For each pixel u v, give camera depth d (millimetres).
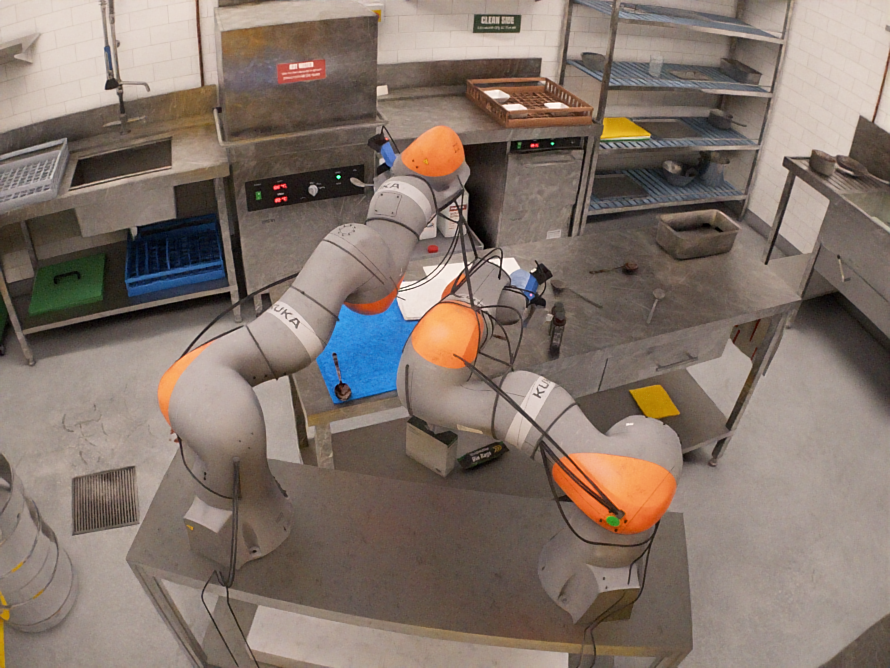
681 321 1908
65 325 3157
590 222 4172
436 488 1554
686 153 4477
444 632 1272
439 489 1552
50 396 2753
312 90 2585
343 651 1730
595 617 1259
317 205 2951
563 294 1979
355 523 1465
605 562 1214
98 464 2481
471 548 1427
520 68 3608
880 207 3013
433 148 1513
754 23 3731
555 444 1030
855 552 2241
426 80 3472
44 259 3231
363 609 1295
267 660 1747
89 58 2722
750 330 2415
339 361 1701
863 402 2957
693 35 3838
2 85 2587
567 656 1736
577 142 3289
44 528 1852
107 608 1984
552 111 3105
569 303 1946
